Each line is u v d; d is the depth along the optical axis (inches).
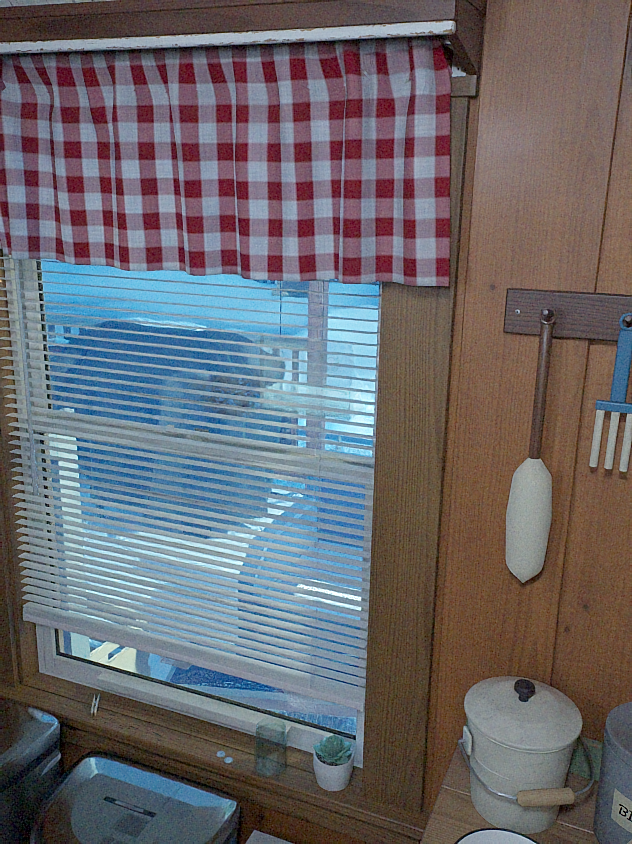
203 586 69.09
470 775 54.07
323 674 66.01
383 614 60.87
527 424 53.06
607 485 52.78
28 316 72.66
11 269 67.75
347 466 60.70
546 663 56.84
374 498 59.53
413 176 47.96
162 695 74.94
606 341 50.56
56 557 81.03
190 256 55.43
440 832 51.87
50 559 75.41
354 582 63.04
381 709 63.11
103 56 53.89
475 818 53.06
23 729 70.59
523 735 49.67
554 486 53.41
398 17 43.42
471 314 52.64
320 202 52.17
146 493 68.54
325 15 44.86
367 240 50.79
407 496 57.63
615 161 47.86
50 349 190.48
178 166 54.17
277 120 51.20
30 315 72.55
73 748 78.96
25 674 79.47
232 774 68.75
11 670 78.46
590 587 54.96
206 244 55.14
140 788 67.22
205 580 68.35
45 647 80.62
